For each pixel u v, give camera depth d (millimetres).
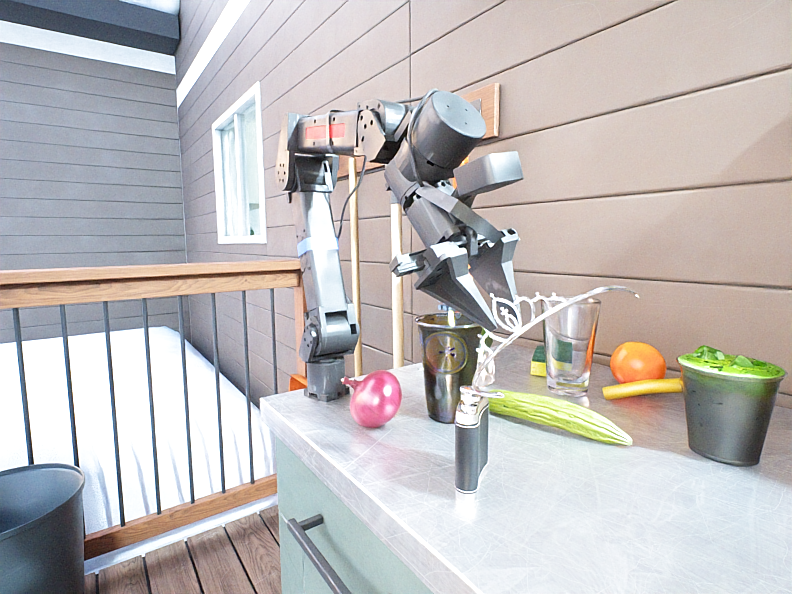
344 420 596
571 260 882
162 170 4109
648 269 762
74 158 3721
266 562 1549
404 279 1354
